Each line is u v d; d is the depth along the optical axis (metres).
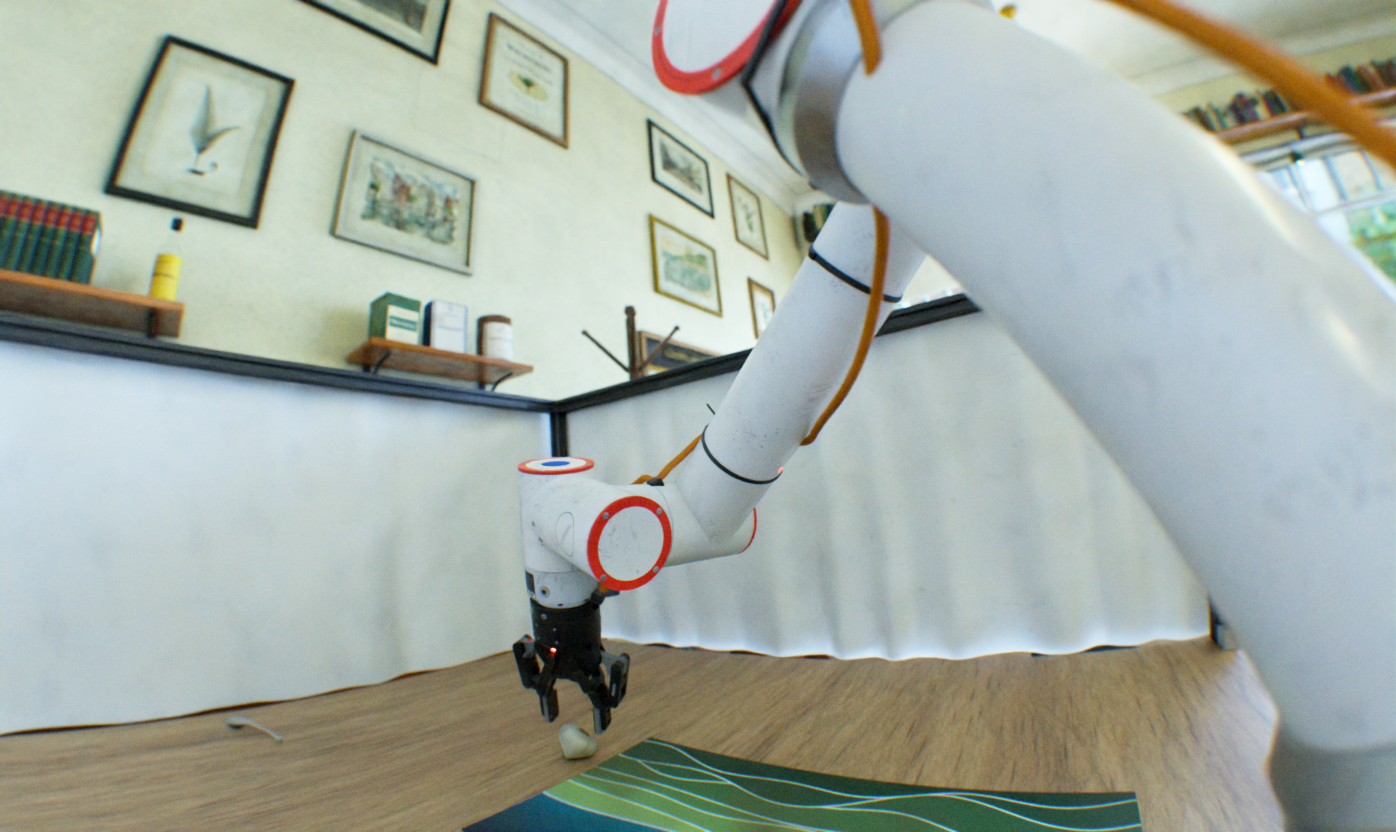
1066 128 0.111
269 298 1.248
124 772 0.344
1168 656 0.496
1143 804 0.266
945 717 0.528
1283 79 0.052
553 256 2.186
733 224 3.601
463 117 1.908
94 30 0.826
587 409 1.263
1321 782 0.055
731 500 0.450
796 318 0.378
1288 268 0.072
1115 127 0.103
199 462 0.651
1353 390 0.060
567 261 2.248
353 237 1.465
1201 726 0.329
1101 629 0.615
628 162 2.754
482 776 0.489
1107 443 0.121
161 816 0.295
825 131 0.187
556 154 2.311
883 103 0.158
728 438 0.431
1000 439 0.741
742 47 0.193
